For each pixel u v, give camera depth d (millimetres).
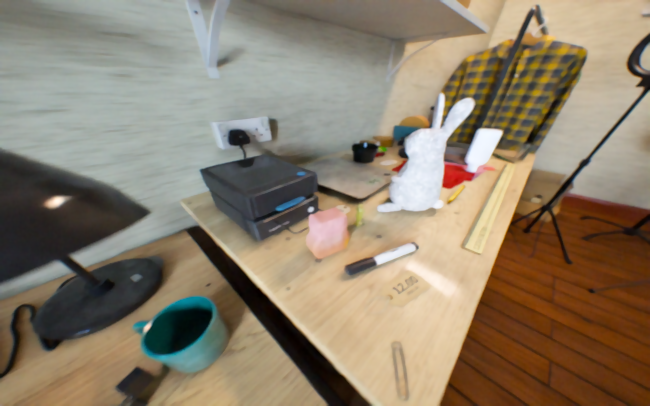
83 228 129
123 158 435
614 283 1115
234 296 391
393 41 864
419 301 277
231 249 366
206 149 541
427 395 193
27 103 327
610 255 1298
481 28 695
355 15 559
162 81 425
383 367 212
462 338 237
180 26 408
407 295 283
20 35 299
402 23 632
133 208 166
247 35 494
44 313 346
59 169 151
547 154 1785
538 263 1241
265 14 501
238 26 474
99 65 360
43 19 306
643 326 917
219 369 291
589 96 1503
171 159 496
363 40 752
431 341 234
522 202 1666
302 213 427
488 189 574
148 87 414
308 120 736
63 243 119
